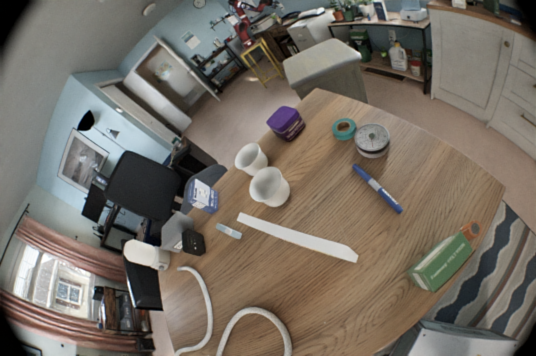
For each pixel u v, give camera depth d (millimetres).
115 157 1951
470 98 601
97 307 1159
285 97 2059
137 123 2025
